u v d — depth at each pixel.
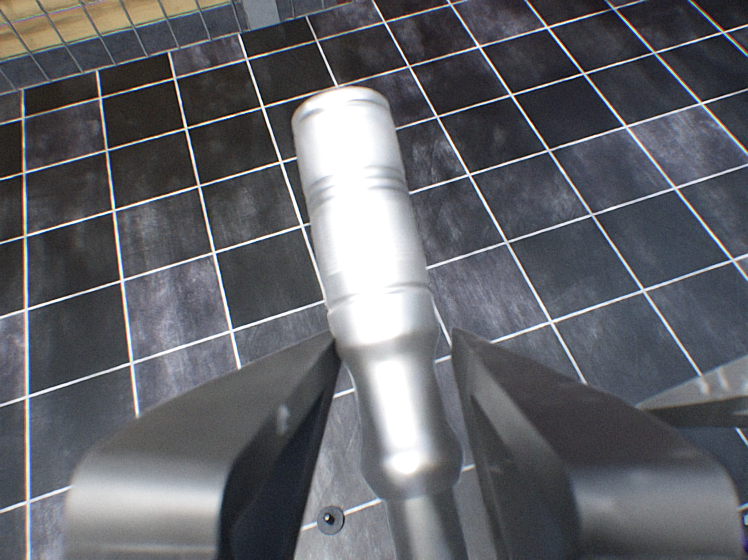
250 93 0.634
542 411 0.088
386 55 0.653
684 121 0.574
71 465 0.435
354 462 0.423
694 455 0.072
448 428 0.131
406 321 0.128
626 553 0.068
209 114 0.621
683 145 0.558
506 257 0.505
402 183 0.143
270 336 0.480
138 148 0.602
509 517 0.104
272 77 0.646
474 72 0.629
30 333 0.496
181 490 0.070
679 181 0.536
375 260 0.130
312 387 0.115
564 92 0.605
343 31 0.680
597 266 0.495
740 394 0.109
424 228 0.527
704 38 0.634
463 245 0.515
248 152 0.589
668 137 0.564
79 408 0.458
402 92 0.621
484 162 0.563
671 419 0.123
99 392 0.464
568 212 0.526
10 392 0.469
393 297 0.129
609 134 0.571
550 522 0.104
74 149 0.607
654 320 0.466
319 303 0.493
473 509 0.402
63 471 0.433
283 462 0.114
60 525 0.414
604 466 0.071
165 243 0.536
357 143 0.136
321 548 0.395
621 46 0.636
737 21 0.644
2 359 0.485
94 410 0.456
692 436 0.418
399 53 0.653
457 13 0.683
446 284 0.495
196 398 0.093
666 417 0.122
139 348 0.482
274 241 0.530
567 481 0.070
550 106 0.596
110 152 0.601
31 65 1.811
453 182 0.552
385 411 0.127
